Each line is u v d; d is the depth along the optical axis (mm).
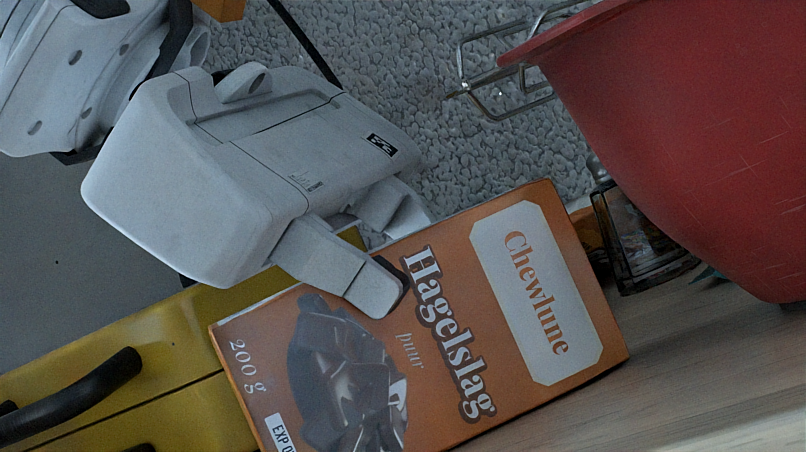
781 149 580
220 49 1417
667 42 584
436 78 1293
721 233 619
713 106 585
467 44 1268
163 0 700
